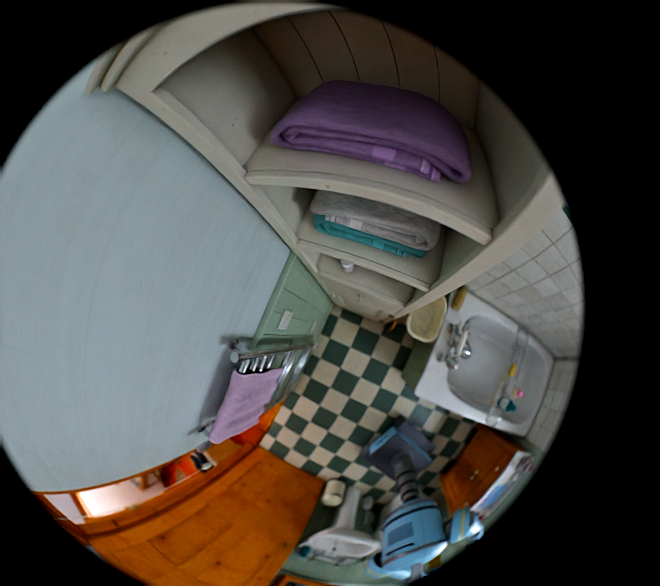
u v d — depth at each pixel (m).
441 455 0.932
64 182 0.092
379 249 0.435
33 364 0.104
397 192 0.172
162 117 0.133
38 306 0.113
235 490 1.014
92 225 0.162
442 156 0.107
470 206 0.126
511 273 0.352
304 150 0.236
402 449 0.981
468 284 0.692
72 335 0.177
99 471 0.210
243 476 1.204
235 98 0.182
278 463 1.501
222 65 0.113
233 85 0.159
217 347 0.526
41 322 0.121
